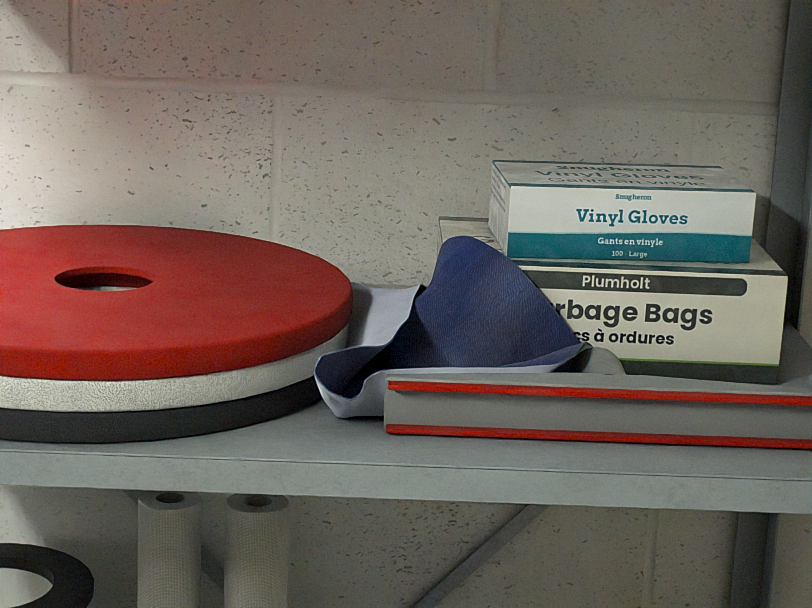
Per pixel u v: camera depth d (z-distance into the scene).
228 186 1.720
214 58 1.687
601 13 1.680
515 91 1.699
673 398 1.355
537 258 1.530
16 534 1.815
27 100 1.695
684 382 1.382
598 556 1.830
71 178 1.716
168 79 1.692
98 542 1.819
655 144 1.714
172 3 1.672
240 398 1.353
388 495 1.311
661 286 1.510
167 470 1.303
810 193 1.688
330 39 1.683
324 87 1.695
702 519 1.820
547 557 1.830
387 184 1.722
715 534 1.825
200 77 1.691
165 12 1.674
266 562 1.667
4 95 1.694
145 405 1.313
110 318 1.377
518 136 1.711
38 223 1.728
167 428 1.325
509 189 1.516
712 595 1.844
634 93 1.701
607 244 1.531
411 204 1.727
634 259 1.537
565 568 1.833
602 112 1.705
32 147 1.708
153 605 1.678
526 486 1.310
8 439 1.312
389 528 1.819
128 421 1.313
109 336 1.328
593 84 1.698
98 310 1.397
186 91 1.695
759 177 1.725
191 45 1.683
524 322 1.499
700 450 1.359
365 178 1.720
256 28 1.680
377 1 1.674
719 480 1.311
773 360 1.529
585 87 1.699
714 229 1.536
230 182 1.719
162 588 1.671
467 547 1.826
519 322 1.497
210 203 1.725
